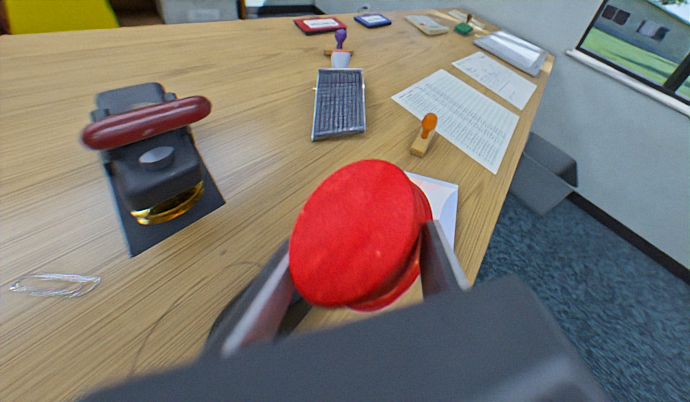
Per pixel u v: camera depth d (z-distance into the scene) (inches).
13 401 4.39
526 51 42.36
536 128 56.21
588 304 36.61
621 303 38.40
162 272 6.63
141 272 6.47
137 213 7.03
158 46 14.00
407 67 23.48
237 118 11.93
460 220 11.62
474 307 2.04
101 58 11.83
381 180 3.80
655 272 45.87
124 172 6.61
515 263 38.57
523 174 47.91
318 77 15.74
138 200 6.51
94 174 7.89
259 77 15.00
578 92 49.80
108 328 5.51
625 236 50.28
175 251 7.10
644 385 29.88
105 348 5.27
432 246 3.52
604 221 52.02
